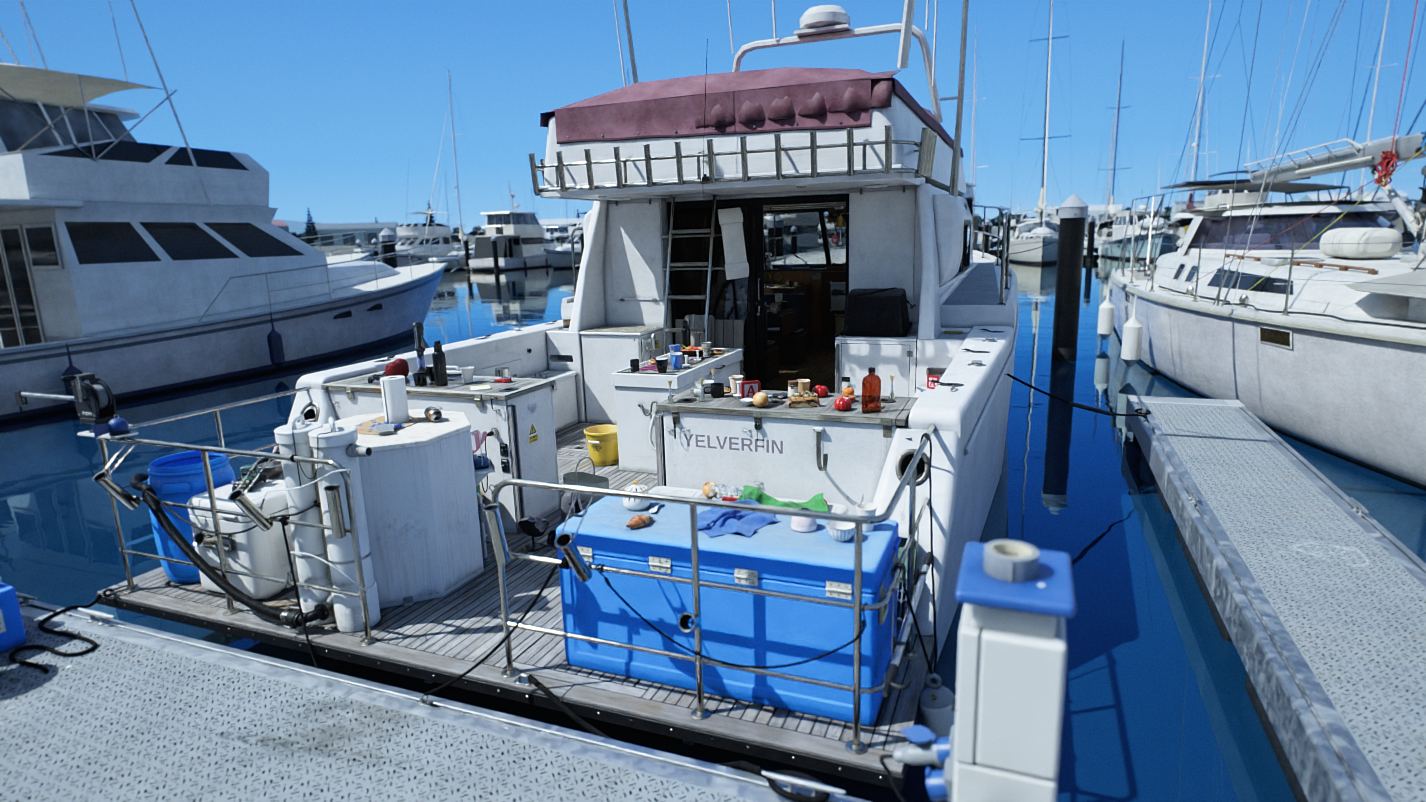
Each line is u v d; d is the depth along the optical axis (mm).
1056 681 1518
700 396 4005
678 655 2732
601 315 7370
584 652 3050
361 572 3252
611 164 5979
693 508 2584
